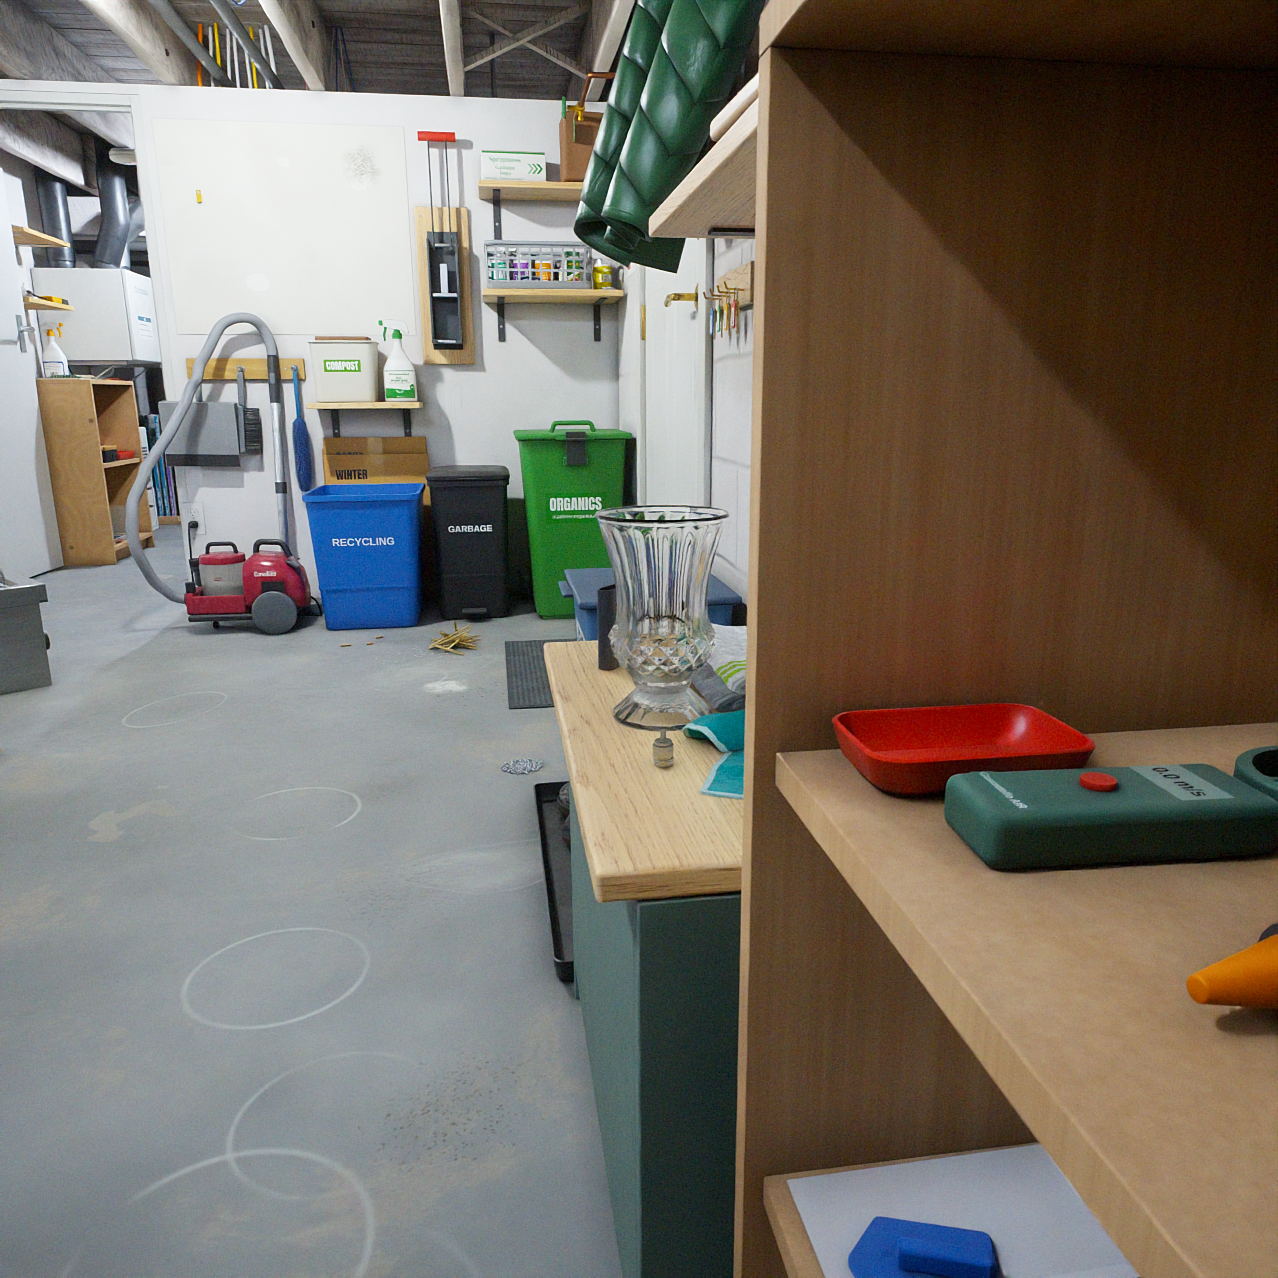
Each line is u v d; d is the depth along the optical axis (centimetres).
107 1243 88.3
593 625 181.1
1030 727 49.9
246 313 329.5
